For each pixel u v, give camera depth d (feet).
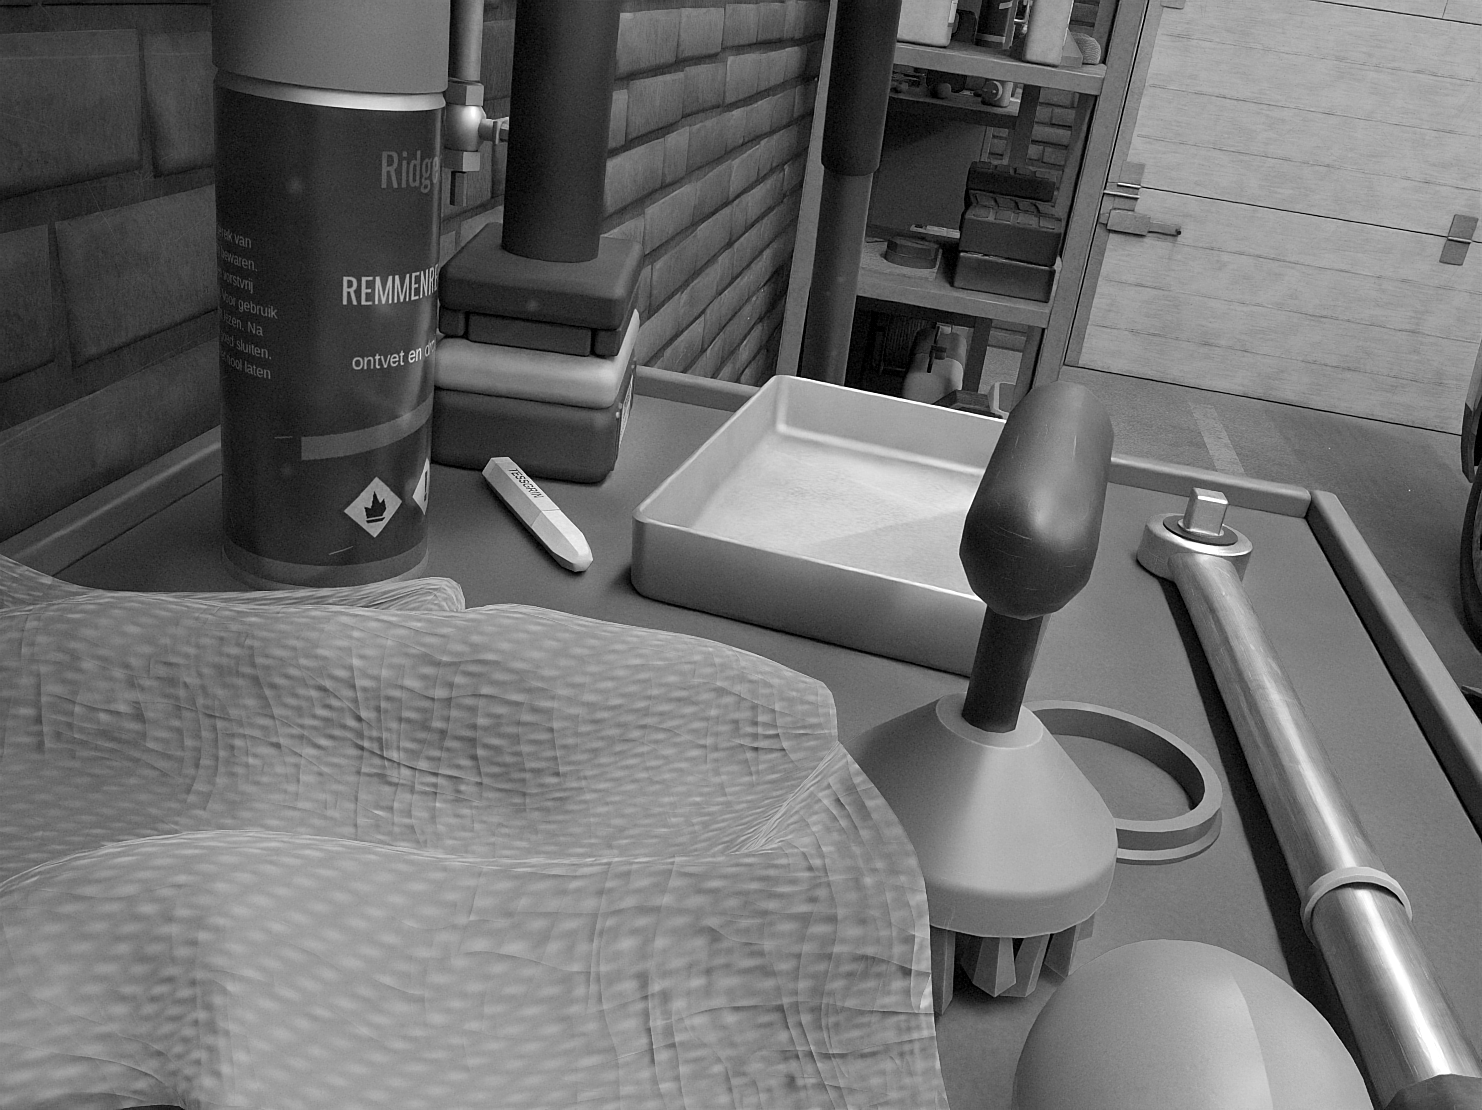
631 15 3.728
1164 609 1.665
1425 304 14.110
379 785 1.075
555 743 1.088
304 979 0.807
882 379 12.055
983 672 0.958
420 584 1.306
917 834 0.936
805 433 2.043
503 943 0.879
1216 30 13.503
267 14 1.169
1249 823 1.241
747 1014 0.883
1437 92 13.351
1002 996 0.982
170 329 1.831
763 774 1.162
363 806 1.062
